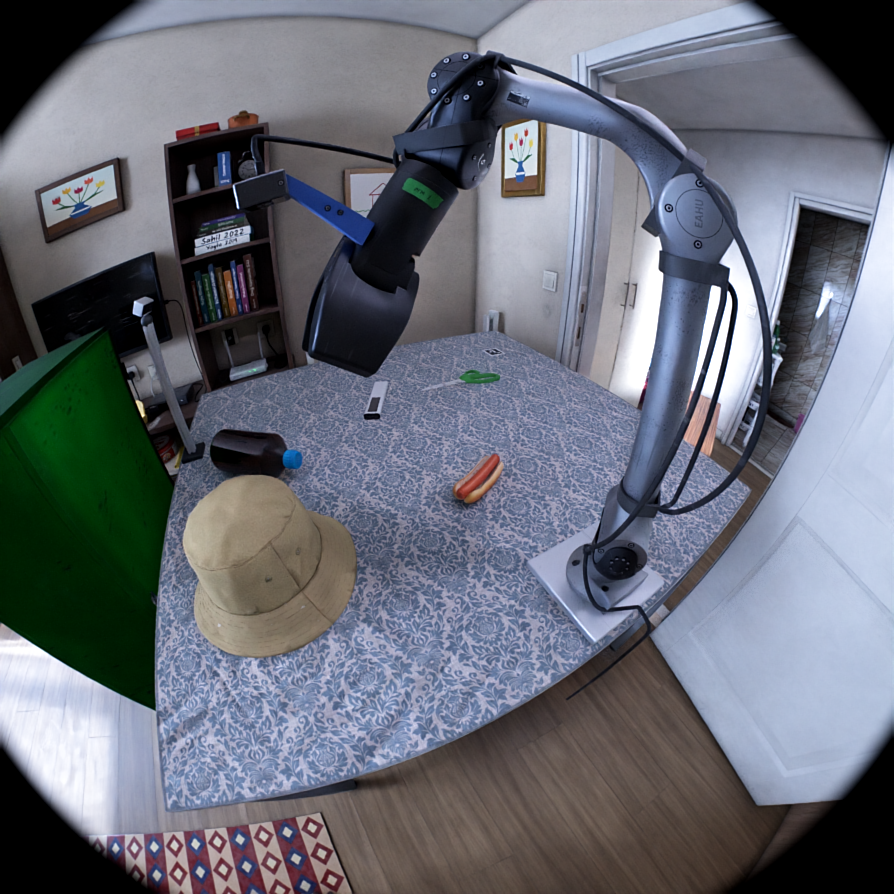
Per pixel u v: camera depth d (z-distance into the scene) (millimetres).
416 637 385
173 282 1120
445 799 663
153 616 529
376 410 807
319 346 257
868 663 263
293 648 354
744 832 337
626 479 336
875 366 296
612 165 887
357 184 1256
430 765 767
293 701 297
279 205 1176
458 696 319
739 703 609
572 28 564
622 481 352
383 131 1150
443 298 1806
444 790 690
